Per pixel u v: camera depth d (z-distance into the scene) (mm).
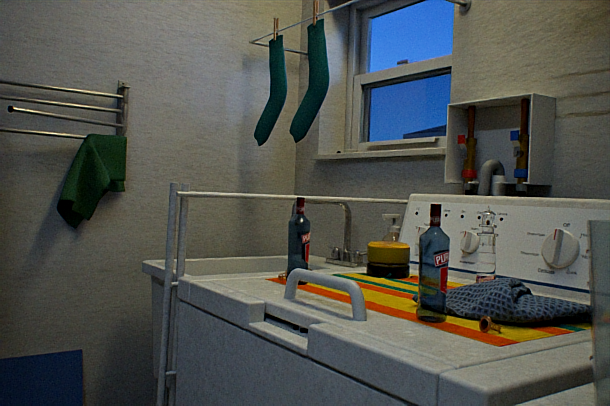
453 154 1447
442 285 742
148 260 1697
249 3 2028
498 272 1121
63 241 1688
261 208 2075
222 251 1989
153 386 1856
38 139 1644
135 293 1816
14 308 1617
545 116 1268
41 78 1645
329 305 835
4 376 1594
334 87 2072
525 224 1107
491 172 1318
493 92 1430
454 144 1449
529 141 1241
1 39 1584
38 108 1642
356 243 1846
